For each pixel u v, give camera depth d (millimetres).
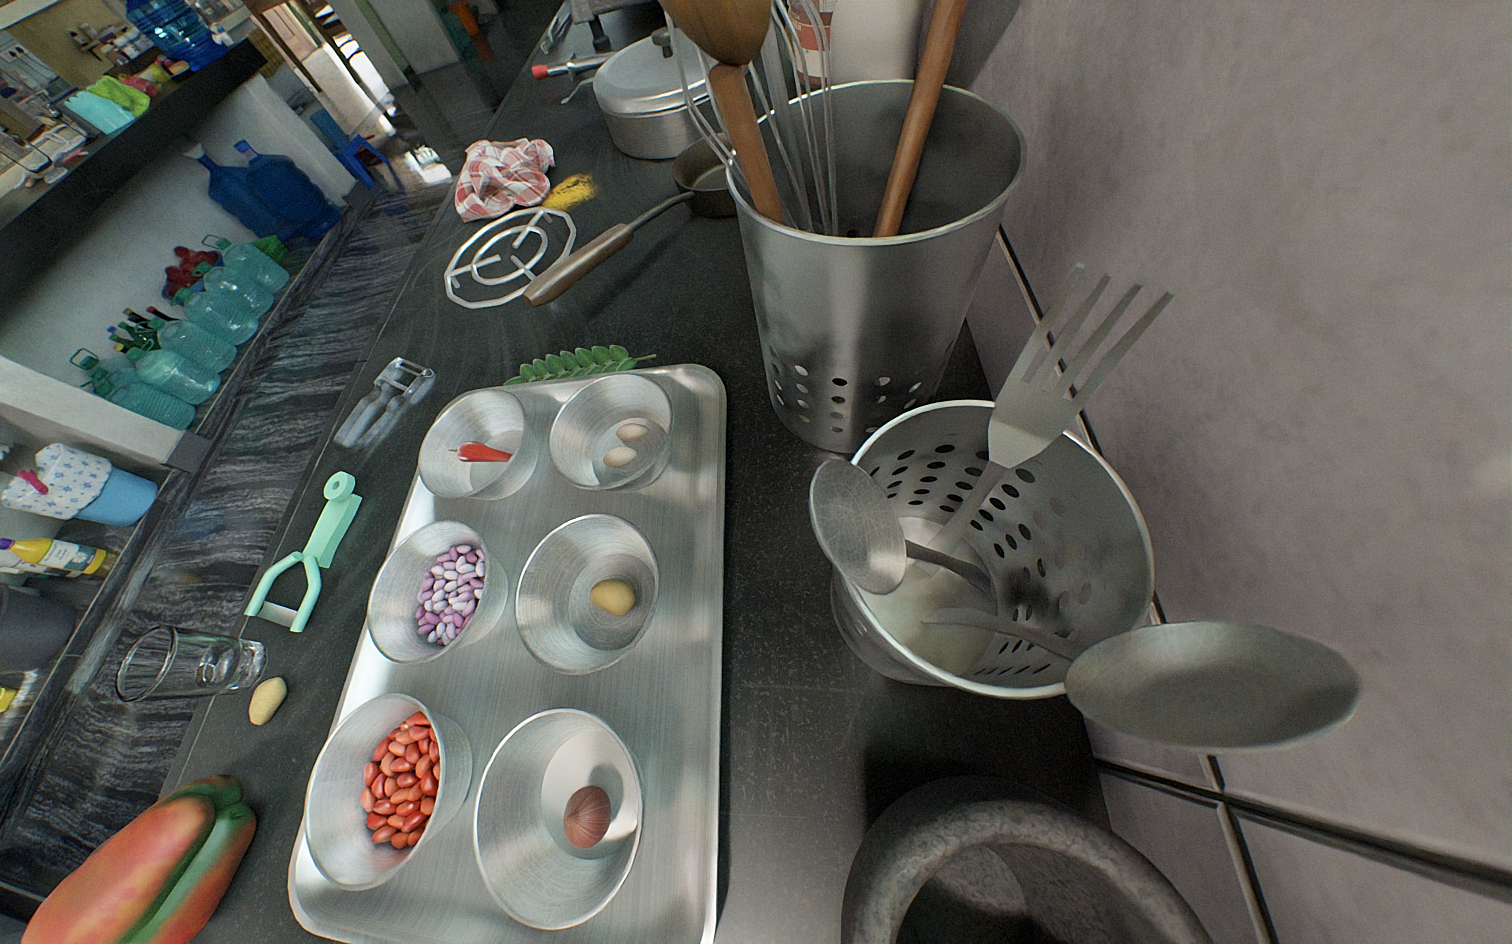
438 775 231
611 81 497
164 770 1121
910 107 193
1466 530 73
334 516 350
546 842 217
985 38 247
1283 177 101
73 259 1715
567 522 263
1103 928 136
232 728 289
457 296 473
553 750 239
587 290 432
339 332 1943
